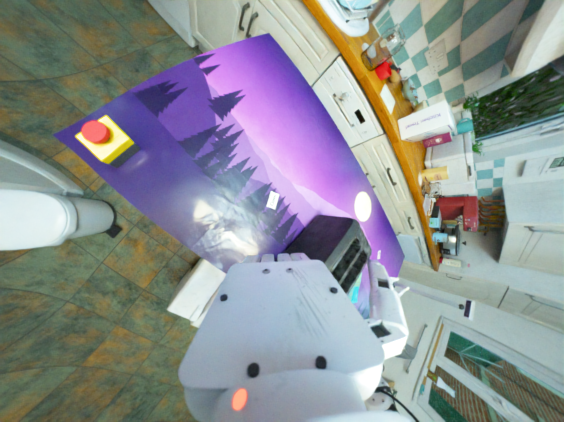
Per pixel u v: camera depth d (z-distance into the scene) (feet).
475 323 3.307
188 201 1.051
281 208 1.439
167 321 2.934
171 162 0.990
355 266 1.212
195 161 1.070
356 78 1.917
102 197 2.398
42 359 1.933
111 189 2.478
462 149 2.177
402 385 3.543
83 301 2.163
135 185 0.883
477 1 1.499
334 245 1.071
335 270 1.127
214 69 1.109
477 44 1.630
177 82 0.978
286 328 0.185
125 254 2.600
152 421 2.592
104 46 2.236
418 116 1.840
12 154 1.654
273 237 1.397
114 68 2.333
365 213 2.159
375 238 2.317
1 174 1.376
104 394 2.245
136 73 2.547
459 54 1.746
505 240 2.336
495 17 1.506
